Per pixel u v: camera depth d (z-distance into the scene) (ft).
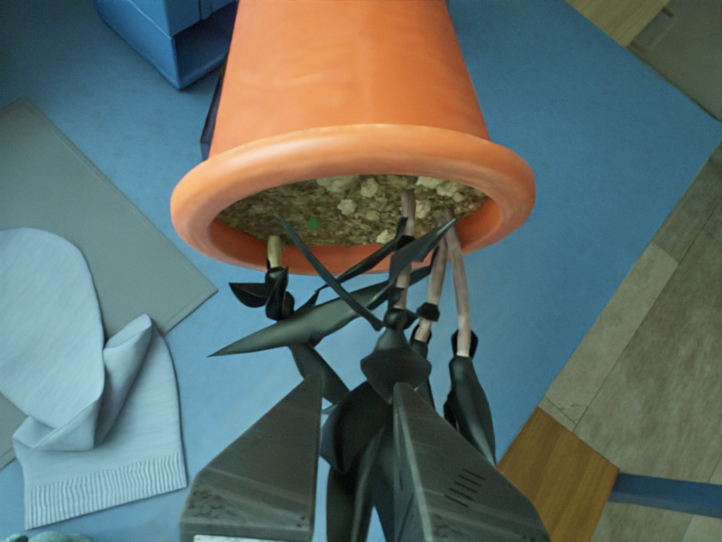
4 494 1.002
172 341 1.168
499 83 1.668
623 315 4.170
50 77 1.351
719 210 4.804
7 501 0.999
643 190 1.622
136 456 1.059
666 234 4.572
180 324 1.185
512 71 1.699
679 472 3.769
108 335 1.141
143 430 1.079
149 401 1.102
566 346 1.365
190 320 1.193
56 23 1.415
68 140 1.291
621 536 3.514
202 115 1.401
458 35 1.710
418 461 0.407
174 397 1.116
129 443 1.065
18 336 1.089
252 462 0.379
